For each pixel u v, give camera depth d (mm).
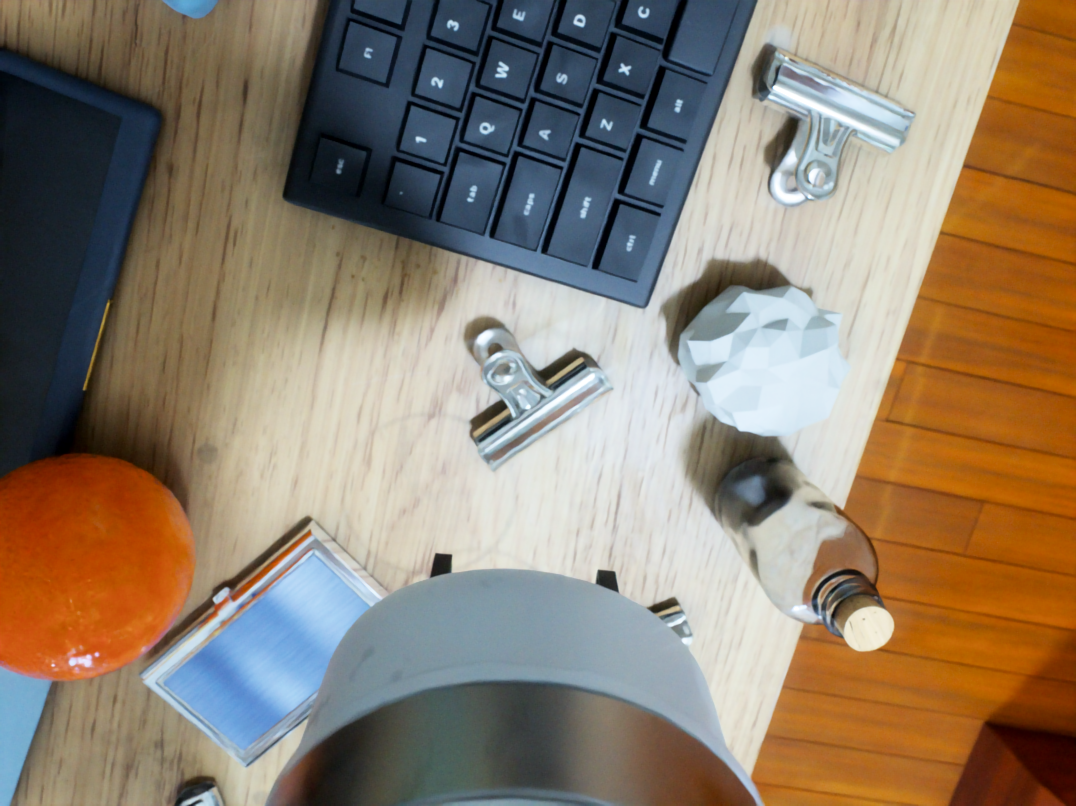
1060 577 1258
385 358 337
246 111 309
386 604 166
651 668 149
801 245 335
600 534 363
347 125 294
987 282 1129
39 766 376
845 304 343
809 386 308
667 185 308
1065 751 1290
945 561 1239
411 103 292
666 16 291
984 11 316
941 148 329
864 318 345
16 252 308
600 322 338
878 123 312
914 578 1243
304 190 299
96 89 296
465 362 339
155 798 384
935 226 337
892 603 1252
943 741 1325
